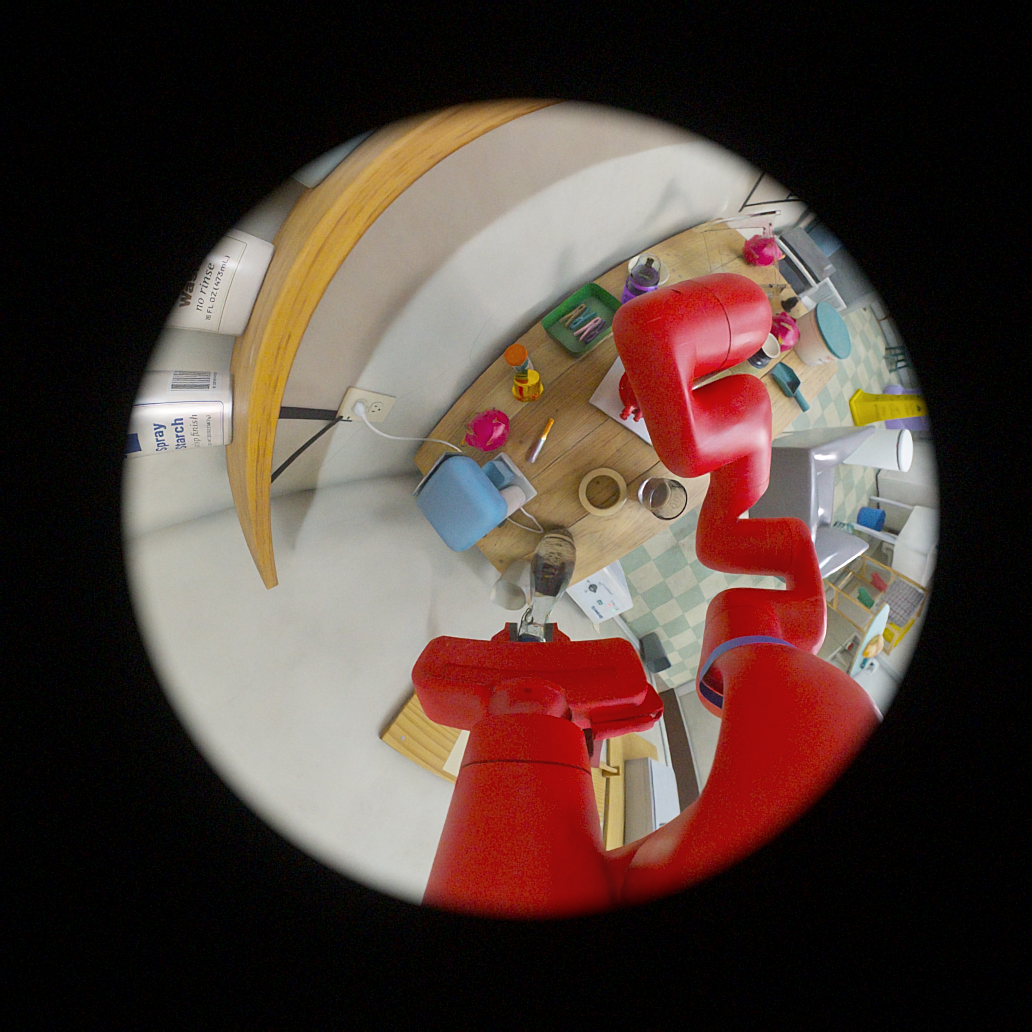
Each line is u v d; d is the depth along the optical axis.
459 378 0.436
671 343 0.108
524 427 0.462
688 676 1.506
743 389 0.126
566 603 0.992
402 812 0.098
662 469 0.408
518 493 0.440
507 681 0.115
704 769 0.659
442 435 0.518
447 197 0.079
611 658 0.142
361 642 0.269
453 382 0.435
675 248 0.229
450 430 0.509
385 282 0.143
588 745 0.390
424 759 0.187
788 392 0.243
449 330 0.290
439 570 0.534
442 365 0.361
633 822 0.205
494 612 0.595
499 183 0.079
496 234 0.155
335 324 0.145
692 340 0.103
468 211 0.106
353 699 0.194
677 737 1.070
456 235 0.133
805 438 0.454
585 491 0.440
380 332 0.205
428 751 0.203
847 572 0.712
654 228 0.200
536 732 0.071
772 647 0.052
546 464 0.472
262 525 0.093
